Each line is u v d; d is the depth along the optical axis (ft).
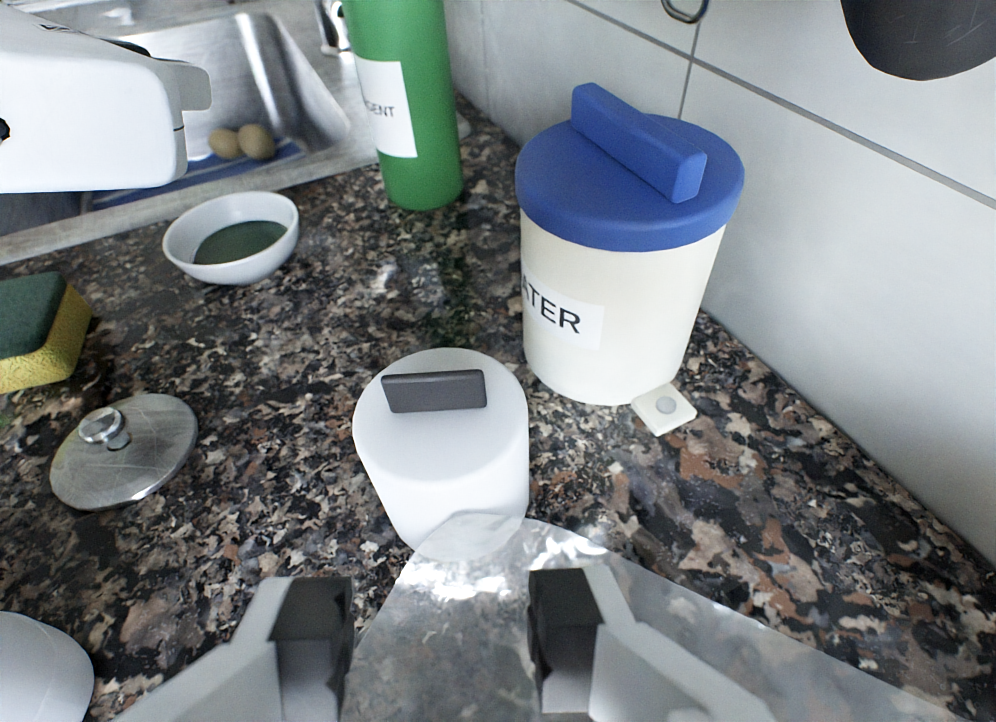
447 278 1.136
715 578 0.706
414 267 1.165
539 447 0.851
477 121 1.611
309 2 2.459
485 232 1.238
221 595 0.720
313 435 0.886
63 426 0.921
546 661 0.278
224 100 2.591
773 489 0.786
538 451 0.846
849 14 0.431
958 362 0.652
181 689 0.225
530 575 0.323
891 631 0.655
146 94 0.506
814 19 0.656
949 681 0.618
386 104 1.109
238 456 0.865
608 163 0.713
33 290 1.002
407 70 1.057
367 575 0.729
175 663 0.667
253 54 2.523
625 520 0.765
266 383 0.965
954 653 0.637
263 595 0.286
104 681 0.657
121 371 1.000
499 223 1.259
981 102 0.538
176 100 0.540
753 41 0.740
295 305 1.101
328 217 1.308
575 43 1.108
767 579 0.702
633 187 0.672
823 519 0.752
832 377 0.831
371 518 0.784
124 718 0.210
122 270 1.204
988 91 0.530
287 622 0.268
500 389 0.655
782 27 0.696
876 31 0.412
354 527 0.776
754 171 0.820
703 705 0.225
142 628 0.697
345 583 0.299
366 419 0.634
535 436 0.865
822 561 0.714
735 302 0.964
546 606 0.286
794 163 0.753
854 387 0.801
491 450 0.598
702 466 0.816
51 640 0.609
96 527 0.794
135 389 0.969
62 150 0.477
